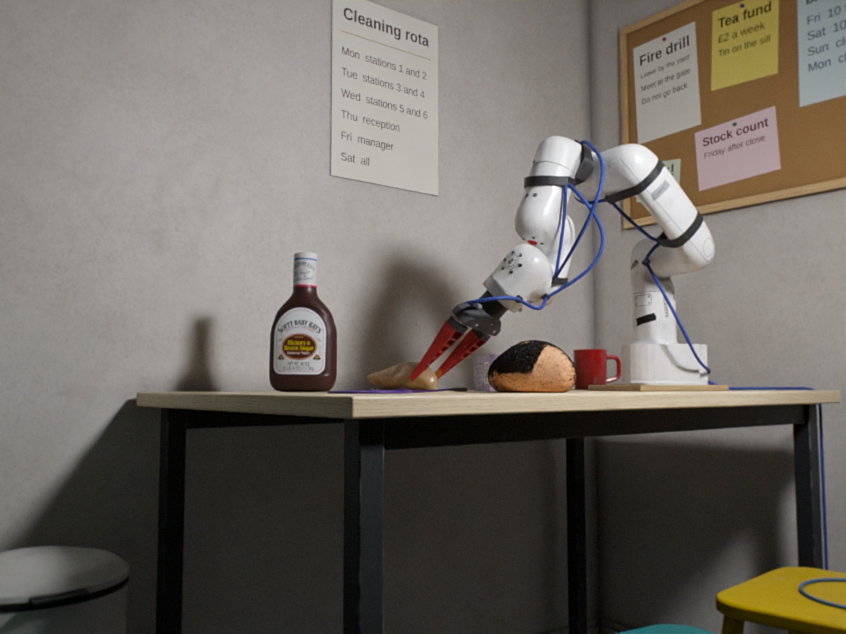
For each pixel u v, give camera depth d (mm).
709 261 1405
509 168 2048
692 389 1404
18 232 1313
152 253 1452
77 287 1366
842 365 1685
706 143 1956
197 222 1509
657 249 1444
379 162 1784
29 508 1298
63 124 1368
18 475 1291
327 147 1703
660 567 2014
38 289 1327
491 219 1996
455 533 1859
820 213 1737
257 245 1585
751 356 1847
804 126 1765
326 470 1652
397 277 1799
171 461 1362
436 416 974
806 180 1756
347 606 896
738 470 1860
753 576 1818
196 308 1498
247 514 1536
